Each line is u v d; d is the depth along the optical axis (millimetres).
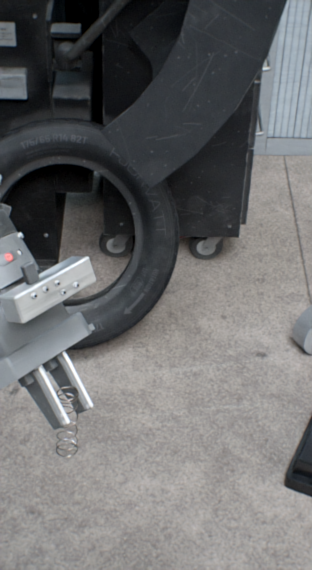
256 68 1838
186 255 2993
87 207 3165
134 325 2555
